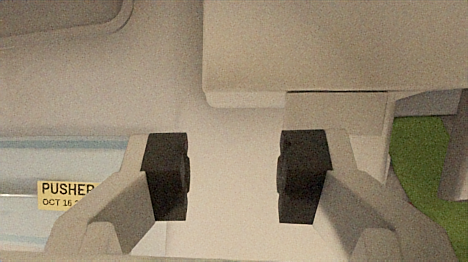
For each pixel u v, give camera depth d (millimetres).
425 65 133
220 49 151
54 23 264
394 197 67
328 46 140
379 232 63
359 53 138
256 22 144
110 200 84
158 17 247
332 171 75
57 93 280
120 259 64
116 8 249
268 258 273
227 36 149
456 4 127
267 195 261
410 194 531
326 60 142
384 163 236
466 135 192
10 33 273
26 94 286
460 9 127
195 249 286
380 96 140
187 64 251
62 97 280
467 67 131
